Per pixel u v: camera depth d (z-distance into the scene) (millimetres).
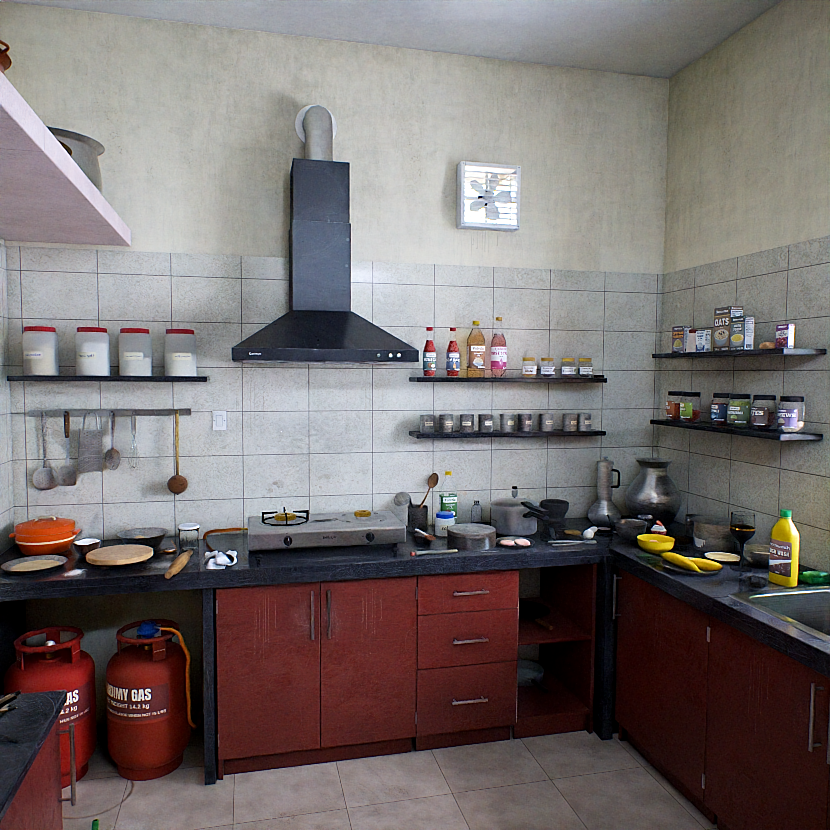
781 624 2079
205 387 3138
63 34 2921
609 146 3526
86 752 2692
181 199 3070
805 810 1986
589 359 3439
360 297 3274
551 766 2816
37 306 2957
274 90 3132
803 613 2383
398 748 2903
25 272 2939
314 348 2788
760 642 2154
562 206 3488
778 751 2085
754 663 2180
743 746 2232
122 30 2972
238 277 3140
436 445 3407
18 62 2889
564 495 3584
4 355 2890
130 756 2661
